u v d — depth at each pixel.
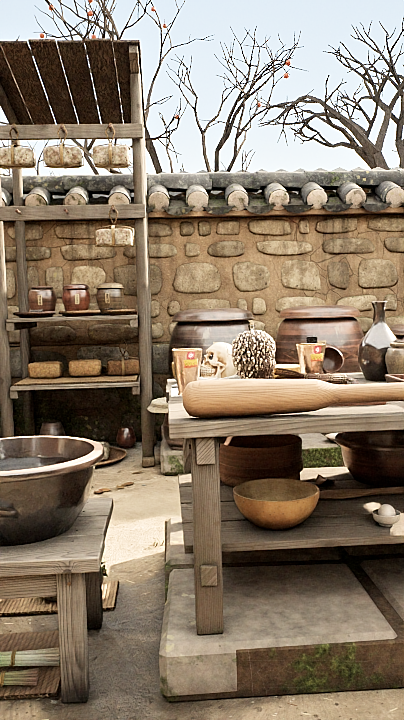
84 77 3.556
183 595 1.710
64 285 3.835
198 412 1.444
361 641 1.479
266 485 1.766
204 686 1.455
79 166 3.390
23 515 1.452
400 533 1.593
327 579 1.784
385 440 2.199
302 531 1.626
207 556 1.486
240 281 4.239
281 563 1.933
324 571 1.837
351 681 1.476
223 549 1.558
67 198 4.026
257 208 4.103
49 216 3.449
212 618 1.498
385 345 2.040
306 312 3.717
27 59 3.373
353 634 1.489
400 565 1.864
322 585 1.747
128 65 3.461
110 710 1.435
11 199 4.203
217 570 1.490
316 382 1.469
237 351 1.852
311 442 3.524
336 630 1.507
